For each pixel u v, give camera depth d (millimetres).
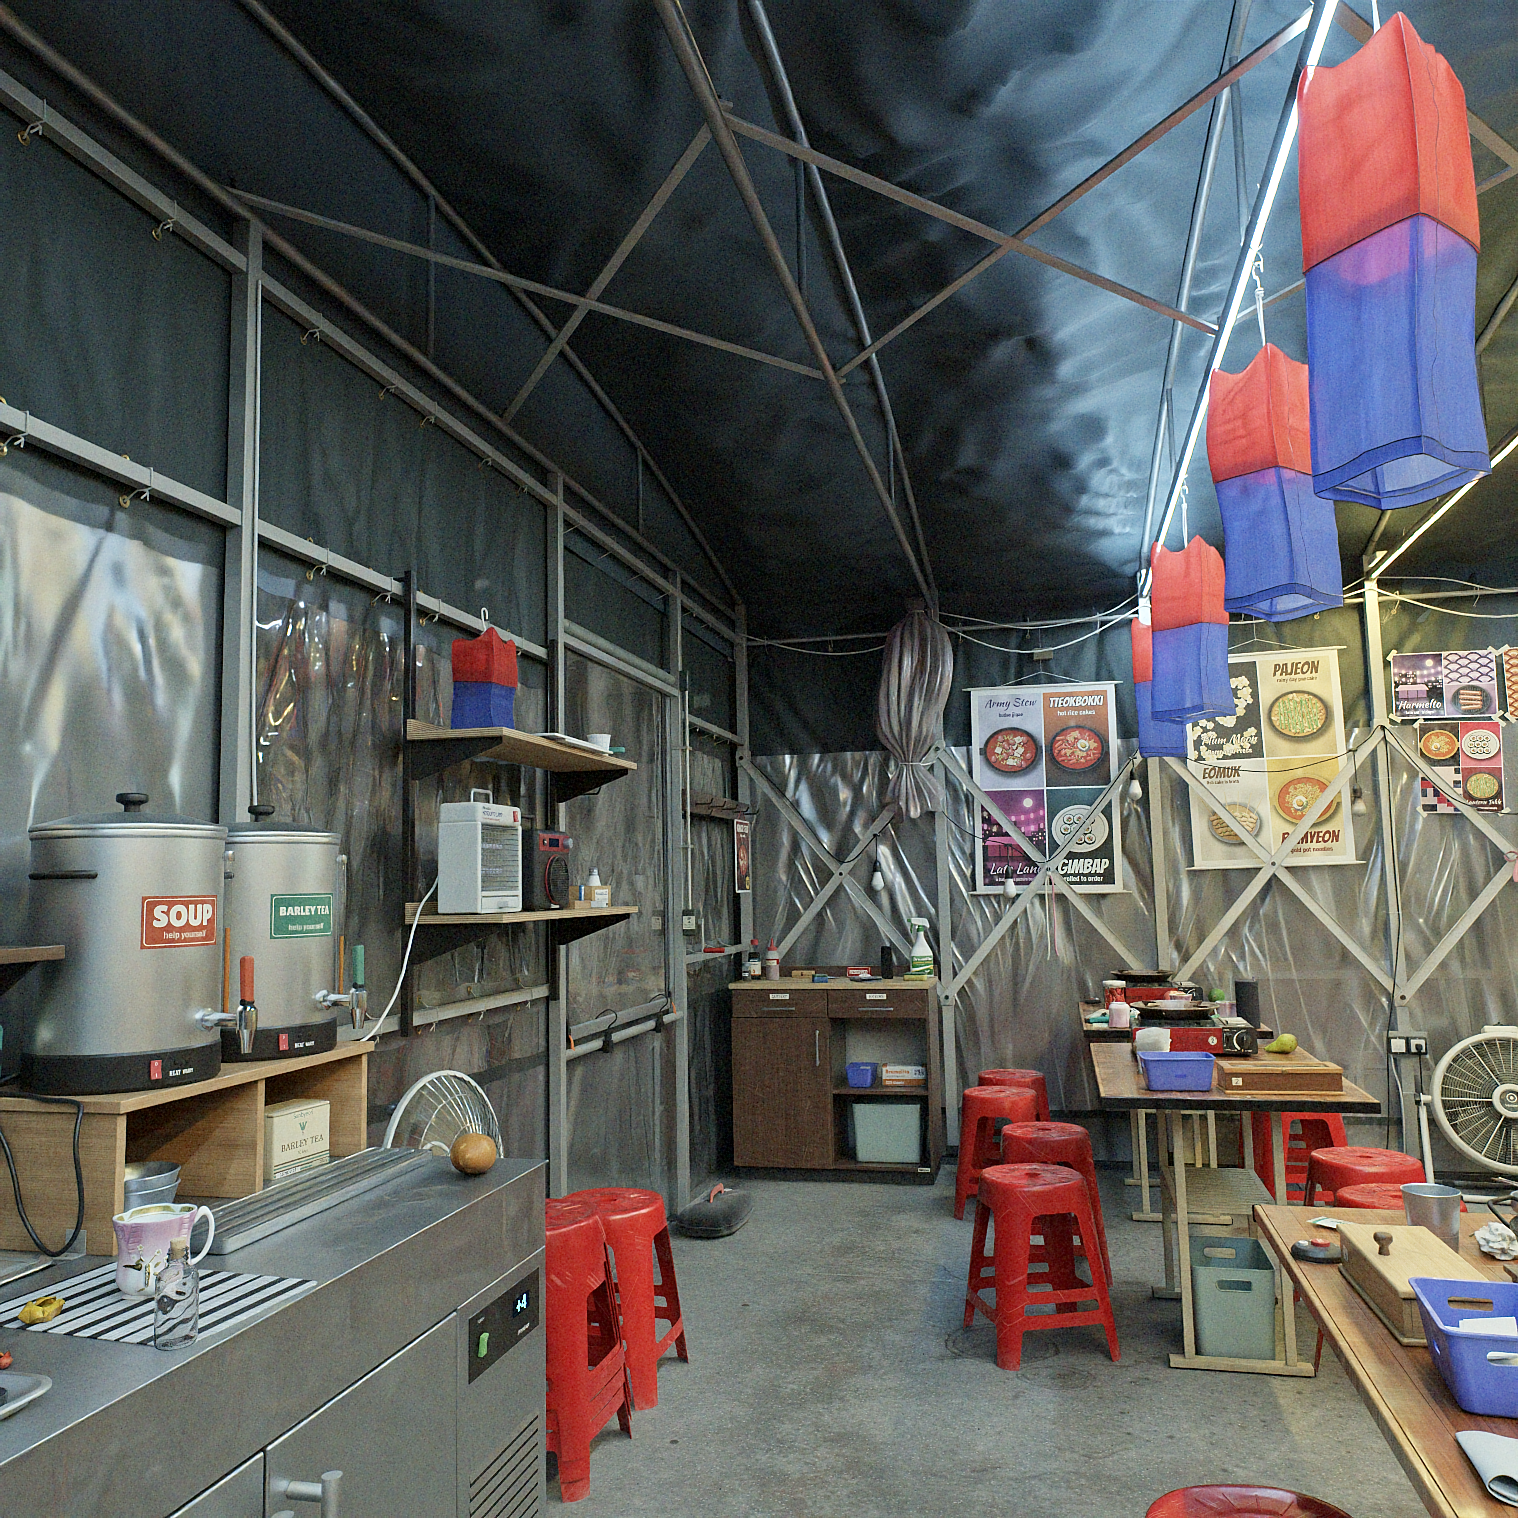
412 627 2824
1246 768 5462
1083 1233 3299
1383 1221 1919
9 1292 1374
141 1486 1104
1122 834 5854
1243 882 6748
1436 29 2449
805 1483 2623
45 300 1942
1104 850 5574
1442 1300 1381
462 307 3332
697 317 3611
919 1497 2553
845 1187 5175
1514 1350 1212
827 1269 4078
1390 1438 1207
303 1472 1335
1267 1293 3199
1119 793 5875
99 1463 1058
